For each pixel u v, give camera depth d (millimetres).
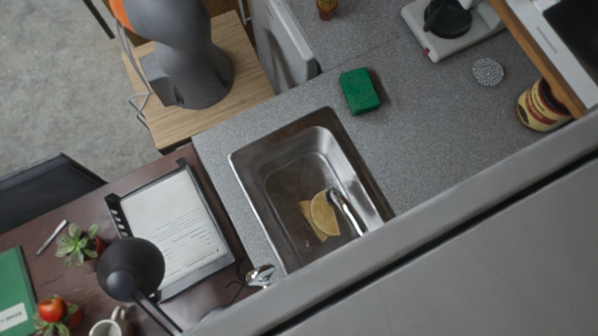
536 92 1046
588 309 178
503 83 1177
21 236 1238
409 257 464
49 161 1168
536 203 189
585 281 181
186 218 1238
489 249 184
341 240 1238
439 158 1123
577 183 192
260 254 1062
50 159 1166
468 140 1135
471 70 1188
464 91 1172
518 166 195
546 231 186
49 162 1143
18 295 1181
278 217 1255
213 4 1775
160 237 1224
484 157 1123
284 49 1457
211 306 1184
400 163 1120
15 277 1194
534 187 452
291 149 1214
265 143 1134
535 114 1075
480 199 191
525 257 183
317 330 176
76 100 2163
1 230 1274
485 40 1212
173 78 1242
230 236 1233
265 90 1383
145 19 986
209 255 1210
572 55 730
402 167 1117
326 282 182
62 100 2164
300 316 449
